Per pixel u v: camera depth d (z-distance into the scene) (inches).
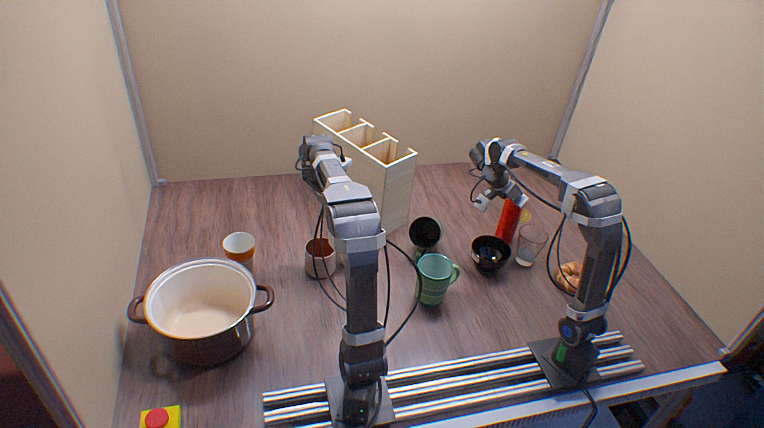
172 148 58.51
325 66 56.92
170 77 53.23
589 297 39.11
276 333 45.37
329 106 60.27
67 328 30.87
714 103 47.98
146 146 56.71
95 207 38.47
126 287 45.06
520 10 58.59
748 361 78.85
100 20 44.14
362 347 35.27
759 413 59.56
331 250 51.95
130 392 39.54
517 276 54.14
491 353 45.90
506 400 42.25
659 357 47.31
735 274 47.43
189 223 55.74
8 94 25.87
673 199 53.93
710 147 48.88
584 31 62.58
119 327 41.77
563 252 57.97
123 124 49.24
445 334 47.11
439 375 43.56
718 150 48.04
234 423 38.44
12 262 24.77
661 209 55.70
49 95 31.33
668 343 48.76
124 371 40.91
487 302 50.78
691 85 50.34
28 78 28.45
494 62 62.17
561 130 71.29
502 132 69.58
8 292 22.56
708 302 50.68
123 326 42.95
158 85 53.44
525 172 70.72
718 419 70.88
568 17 60.76
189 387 40.40
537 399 42.69
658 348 48.15
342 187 34.87
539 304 51.23
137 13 48.47
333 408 39.11
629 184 60.22
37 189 28.43
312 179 43.32
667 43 52.74
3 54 25.66
